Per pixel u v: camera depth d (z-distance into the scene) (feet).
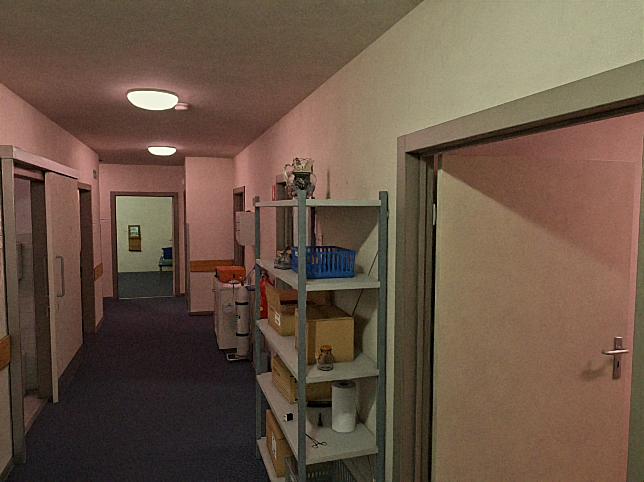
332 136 9.641
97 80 9.954
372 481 7.985
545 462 7.455
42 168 12.578
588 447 7.674
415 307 6.802
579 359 7.502
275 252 15.229
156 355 18.278
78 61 8.668
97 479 9.911
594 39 3.659
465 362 6.927
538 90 4.225
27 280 14.560
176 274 30.395
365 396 8.212
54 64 8.853
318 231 10.688
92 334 21.293
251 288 15.999
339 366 7.439
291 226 14.844
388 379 7.312
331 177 9.749
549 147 7.765
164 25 6.951
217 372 16.400
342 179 9.122
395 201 6.972
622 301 7.663
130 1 6.148
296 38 7.468
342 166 9.109
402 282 6.723
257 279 10.449
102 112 13.277
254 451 11.071
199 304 25.203
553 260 7.234
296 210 14.702
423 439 6.991
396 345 6.939
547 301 7.255
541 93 4.141
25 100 11.822
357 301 8.307
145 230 40.853
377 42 7.474
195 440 11.588
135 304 27.964
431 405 7.421
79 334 17.040
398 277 6.837
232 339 18.462
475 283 6.883
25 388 14.417
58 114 13.578
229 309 17.374
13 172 10.135
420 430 6.916
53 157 14.620
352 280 7.304
